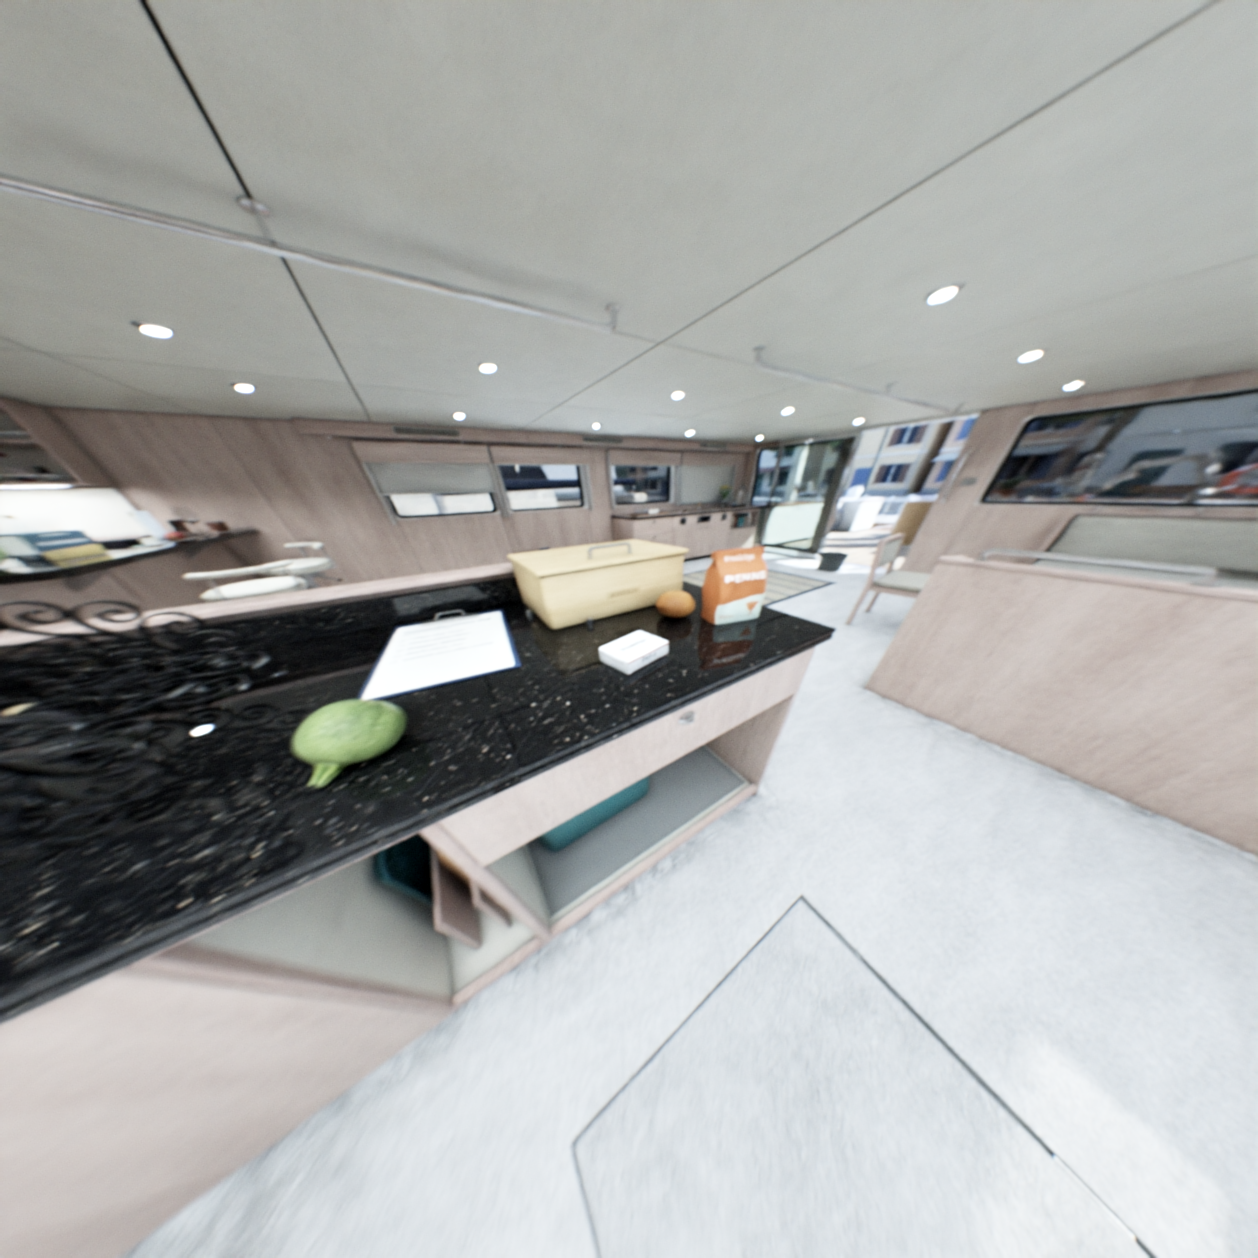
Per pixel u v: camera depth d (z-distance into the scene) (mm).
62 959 201
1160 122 504
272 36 378
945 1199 452
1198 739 841
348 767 337
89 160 507
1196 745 847
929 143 524
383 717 330
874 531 6412
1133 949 682
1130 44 411
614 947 711
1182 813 907
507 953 670
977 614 1111
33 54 387
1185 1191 452
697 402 2089
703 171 558
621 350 1267
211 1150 405
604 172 554
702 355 1342
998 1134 495
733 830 944
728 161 542
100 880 242
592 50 400
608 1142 499
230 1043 327
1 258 699
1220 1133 490
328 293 855
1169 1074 539
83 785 325
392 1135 510
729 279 853
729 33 389
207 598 1439
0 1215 282
